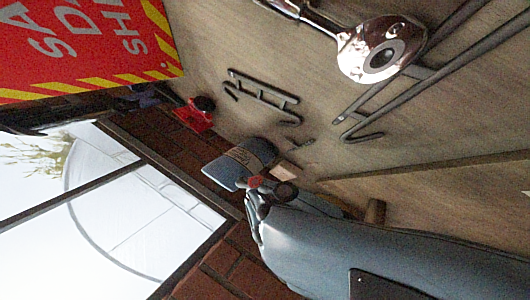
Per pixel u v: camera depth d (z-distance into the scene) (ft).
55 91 0.509
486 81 0.235
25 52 0.391
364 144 0.490
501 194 0.330
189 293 0.818
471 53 0.213
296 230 0.209
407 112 0.337
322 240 0.186
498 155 0.297
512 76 0.218
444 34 0.213
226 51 0.499
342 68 0.291
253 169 0.811
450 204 0.441
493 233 0.438
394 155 0.457
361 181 0.616
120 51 0.525
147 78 0.690
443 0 0.199
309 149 0.717
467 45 0.218
